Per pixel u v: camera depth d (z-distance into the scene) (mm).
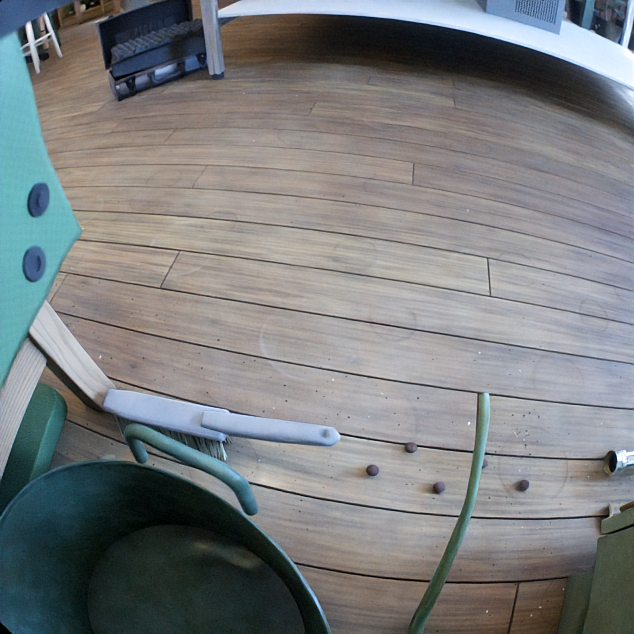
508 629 321
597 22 1868
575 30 1284
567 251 666
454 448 466
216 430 417
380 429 484
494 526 403
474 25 904
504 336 560
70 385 433
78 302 600
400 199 735
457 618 337
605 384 505
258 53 1282
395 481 445
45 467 421
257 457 463
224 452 453
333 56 1235
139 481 308
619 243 689
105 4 3011
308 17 1674
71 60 1698
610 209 757
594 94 1264
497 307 590
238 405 502
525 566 367
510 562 373
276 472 453
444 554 274
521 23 1070
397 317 581
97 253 666
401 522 415
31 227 132
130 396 441
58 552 303
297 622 340
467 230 689
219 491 436
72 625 273
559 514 401
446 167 805
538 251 663
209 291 610
